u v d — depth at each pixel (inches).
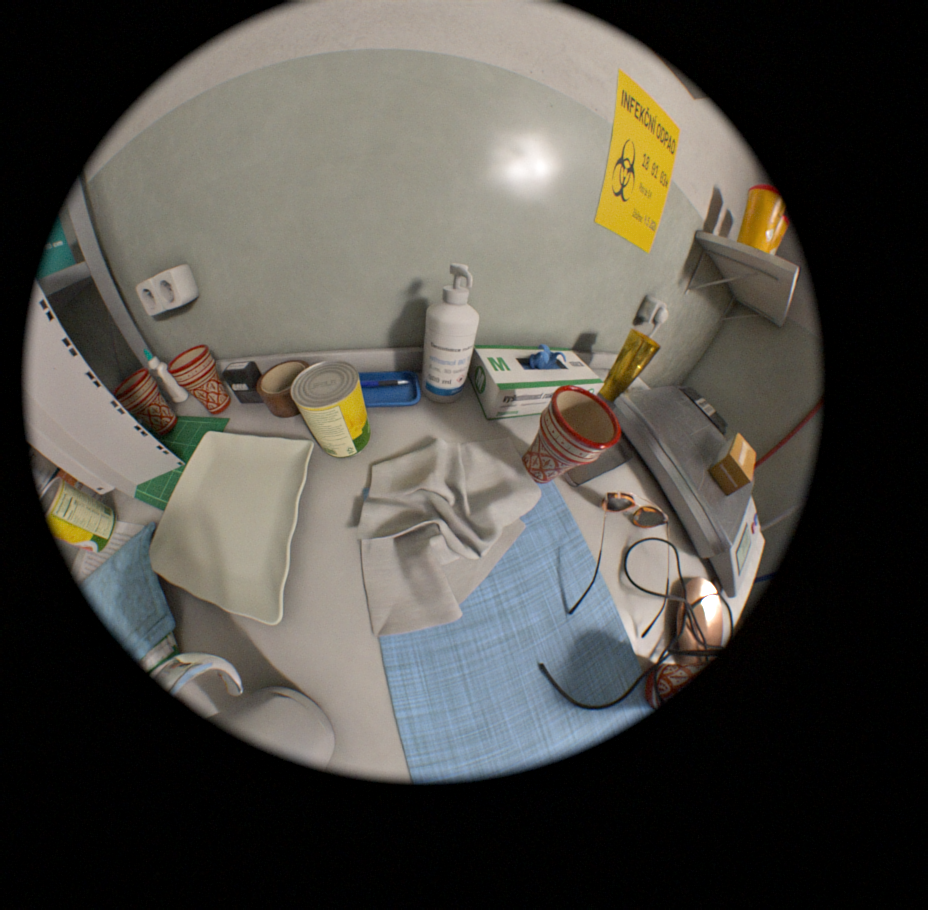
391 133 5.57
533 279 11.41
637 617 2.70
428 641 3.66
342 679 2.32
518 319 13.39
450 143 6.10
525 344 14.96
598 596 3.99
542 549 6.03
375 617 4.19
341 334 12.69
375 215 8.32
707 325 15.30
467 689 2.24
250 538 5.29
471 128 5.53
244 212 6.54
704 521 3.53
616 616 3.09
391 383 13.17
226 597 3.11
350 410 7.68
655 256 9.57
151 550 2.77
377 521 6.77
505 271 11.01
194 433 8.54
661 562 4.05
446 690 2.25
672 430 7.57
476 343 14.45
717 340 16.97
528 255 10.33
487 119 5.14
